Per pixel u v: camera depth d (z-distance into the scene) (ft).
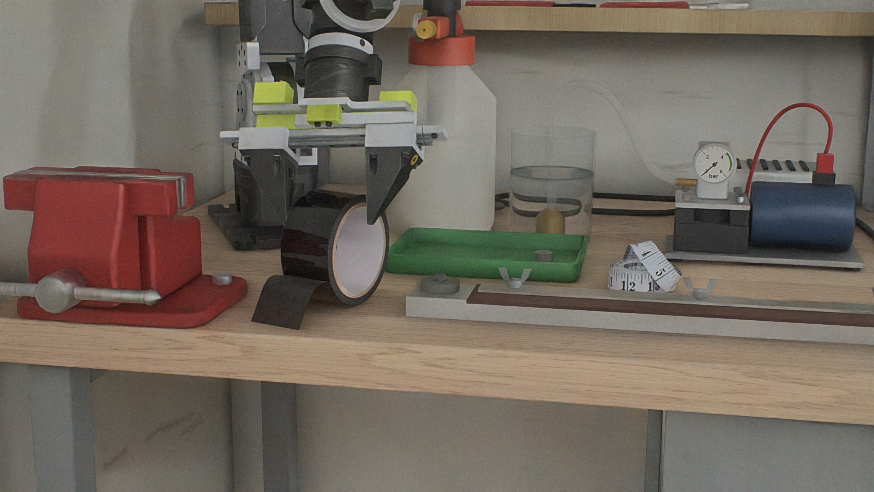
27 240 3.896
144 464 4.873
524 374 3.099
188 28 5.095
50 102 3.997
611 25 4.622
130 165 4.612
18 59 3.789
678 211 4.038
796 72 5.023
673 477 3.188
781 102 5.060
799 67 5.017
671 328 3.260
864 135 5.026
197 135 5.249
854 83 4.990
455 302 3.358
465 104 4.274
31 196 3.183
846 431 3.075
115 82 4.454
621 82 5.166
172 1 4.921
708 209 4.045
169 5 4.893
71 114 4.140
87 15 4.218
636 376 3.045
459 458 5.679
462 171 4.323
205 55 5.294
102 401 4.478
